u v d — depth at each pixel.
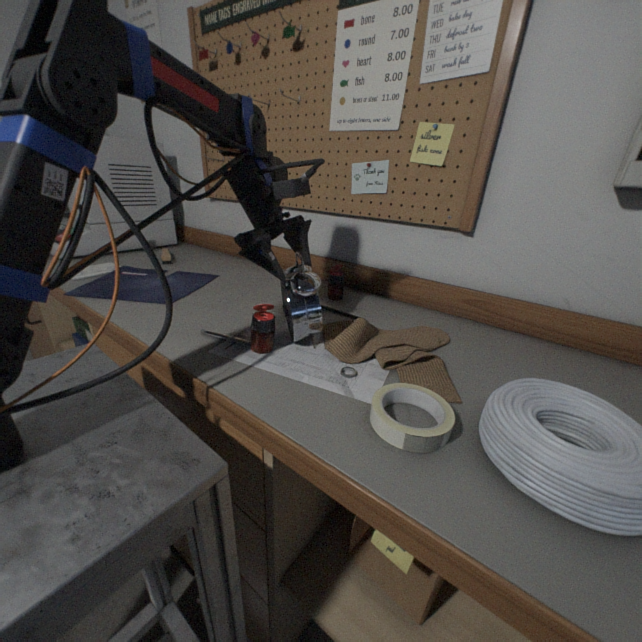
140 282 0.840
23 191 0.273
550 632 0.232
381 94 0.685
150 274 0.909
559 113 0.543
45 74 0.258
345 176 0.799
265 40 0.814
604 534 0.285
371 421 0.397
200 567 0.378
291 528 0.553
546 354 0.595
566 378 0.521
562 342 0.633
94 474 0.302
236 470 0.514
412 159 0.688
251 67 0.866
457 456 0.358
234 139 0.460
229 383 0.460
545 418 0.373
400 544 0.303
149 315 0.661
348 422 0.399
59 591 0.221
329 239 0.915
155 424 0.365
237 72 0.899
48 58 0.258
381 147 0.722
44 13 0.303
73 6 0.260
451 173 0.653
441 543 0.271
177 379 0.503
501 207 0.637
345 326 0.631
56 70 0.260
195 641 0.764
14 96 0.283
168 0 1.000
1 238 0.268
